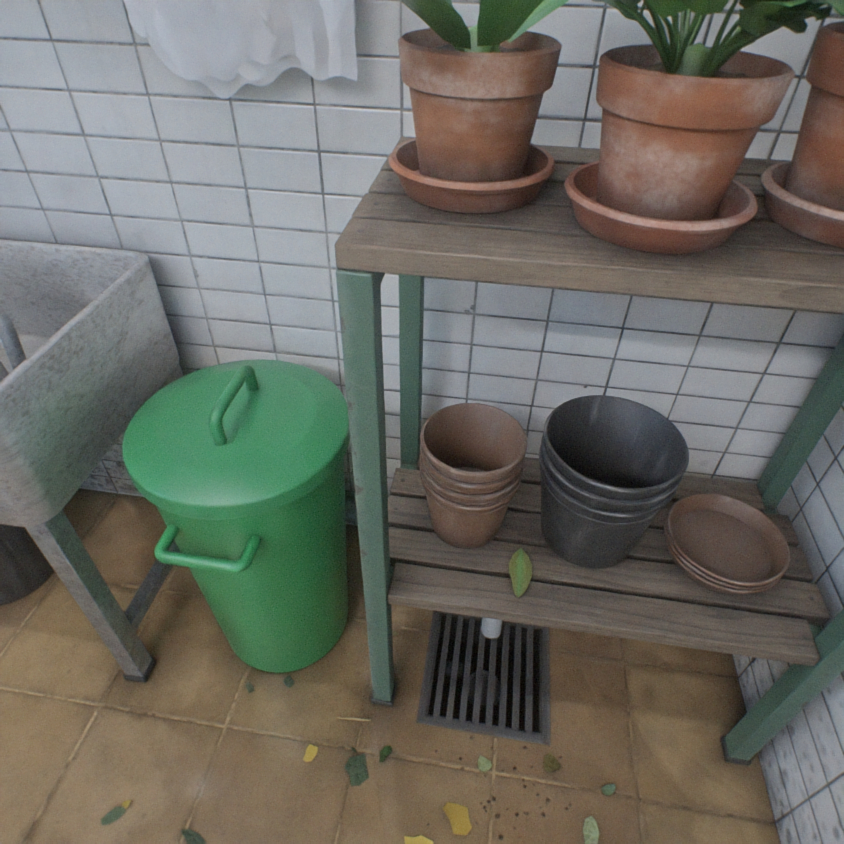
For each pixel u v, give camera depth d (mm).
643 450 731
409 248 409
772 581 679
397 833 773
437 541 762
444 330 830
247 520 651
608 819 789
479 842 767
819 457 784
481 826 781
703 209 403
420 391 812
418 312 719
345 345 466
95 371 705
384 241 417
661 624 678
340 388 930
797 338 756
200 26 580
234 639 879
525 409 901
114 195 771
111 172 751
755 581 702
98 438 724
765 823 789
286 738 859
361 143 680
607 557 711
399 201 475
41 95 700
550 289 764
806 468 812
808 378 792
